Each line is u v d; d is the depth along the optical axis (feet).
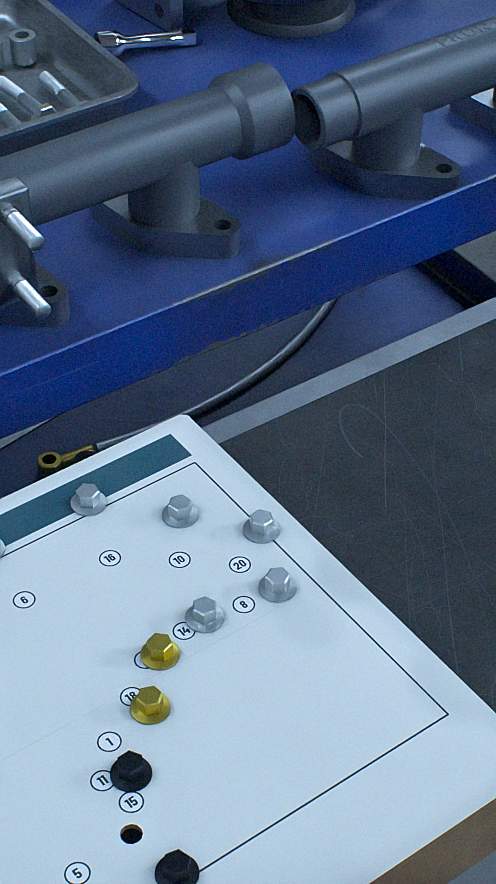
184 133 2.982
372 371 2.865
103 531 2.352
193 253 3.111
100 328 2.949
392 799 2.008
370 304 4.866
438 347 2.898
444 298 4.893
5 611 2.234
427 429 2.732
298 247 3.147
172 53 3.718
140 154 2.941
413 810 1.996
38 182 2.848
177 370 4.621
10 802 1.998
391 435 2.719
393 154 3.223
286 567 2.303
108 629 2.211
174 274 3.076
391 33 3.803
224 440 2.724
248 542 2.339
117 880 1.917
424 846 1.958
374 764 2.048
